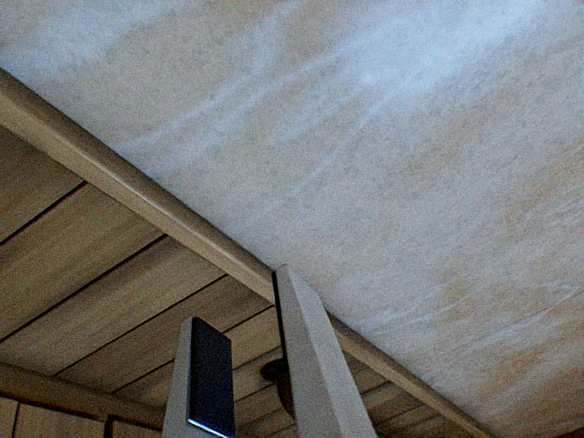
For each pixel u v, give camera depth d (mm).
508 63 402
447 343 799
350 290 613
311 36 348
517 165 501
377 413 948
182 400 123
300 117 398
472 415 1136
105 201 405
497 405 1119
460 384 960
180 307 542
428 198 511
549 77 423
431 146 455
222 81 359
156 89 352
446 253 597
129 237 443
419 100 411
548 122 464
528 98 436
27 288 465
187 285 514
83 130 359
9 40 306
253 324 601
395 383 800
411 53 376
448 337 782
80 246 438
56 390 591
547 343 895
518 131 465
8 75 316
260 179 440
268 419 849
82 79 335
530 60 405
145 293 509
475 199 529
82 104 349
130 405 679
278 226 493
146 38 324
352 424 99
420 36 366
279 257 531
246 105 379
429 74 394
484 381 977
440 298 679
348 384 114
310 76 372
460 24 366
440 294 670
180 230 423
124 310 523
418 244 569
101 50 323
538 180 528
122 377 631
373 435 107
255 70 358
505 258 636
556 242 633
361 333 707
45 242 425
